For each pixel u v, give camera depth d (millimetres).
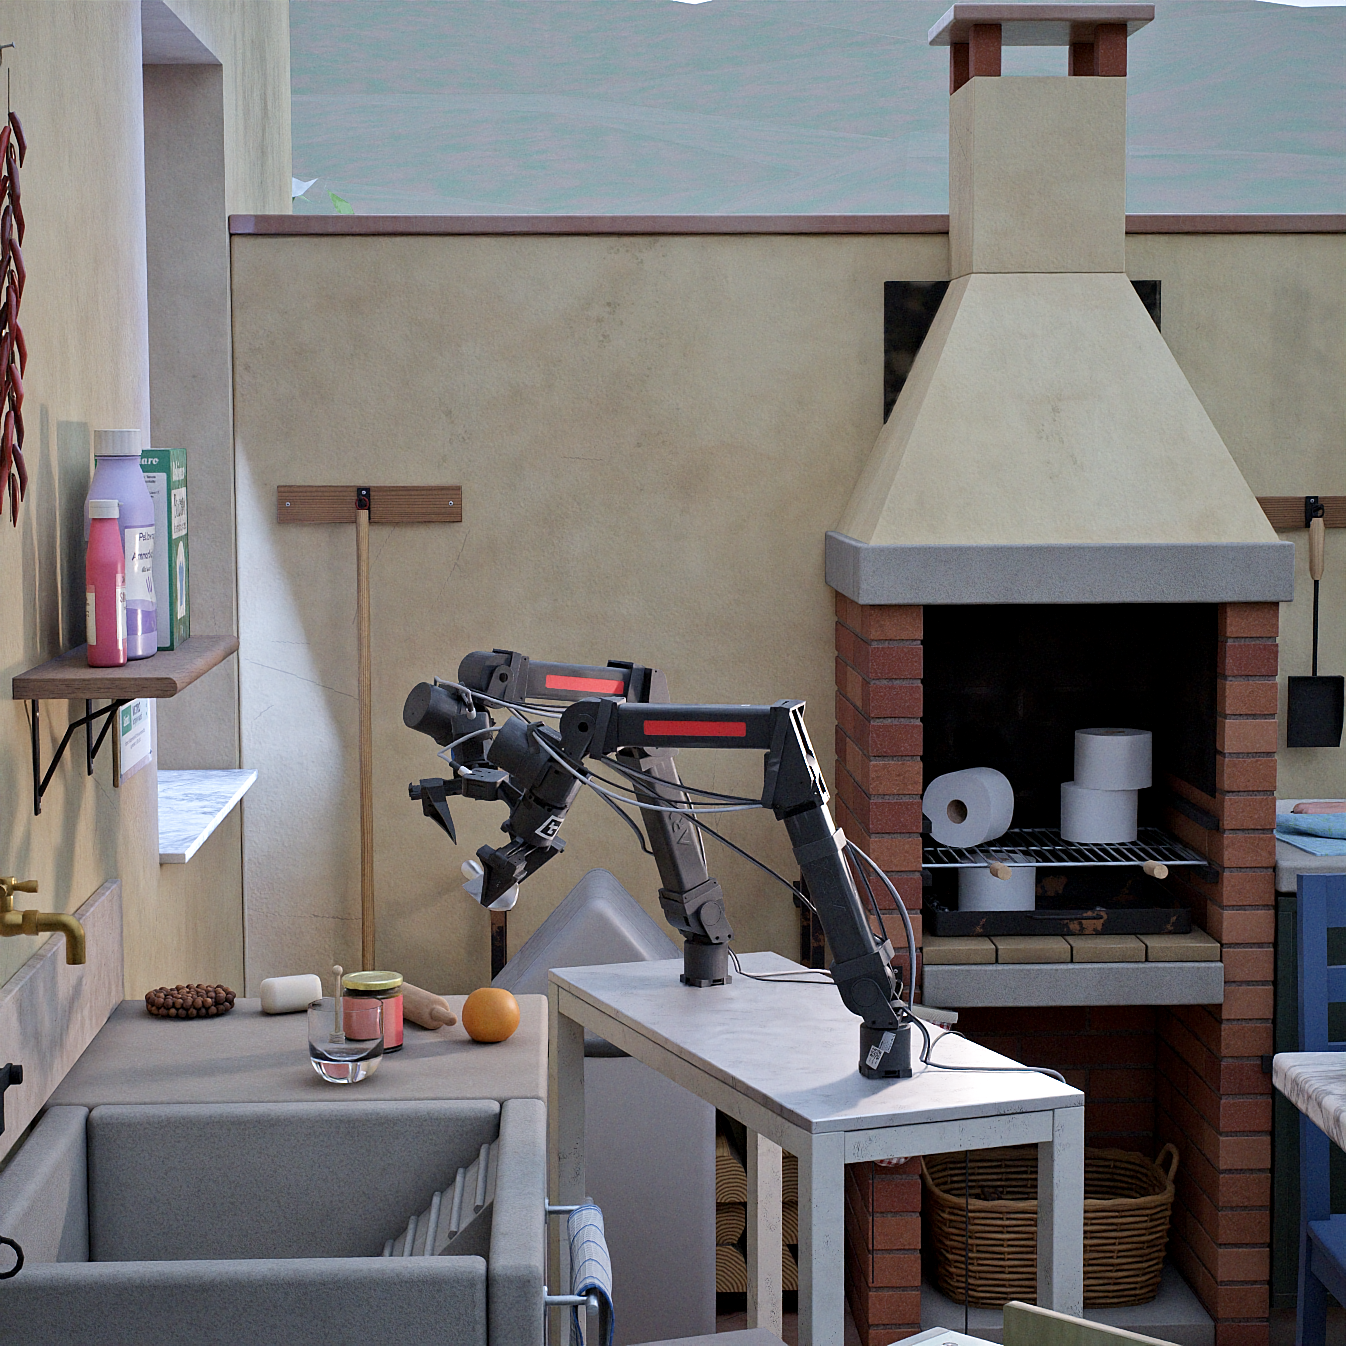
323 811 5235
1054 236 4897
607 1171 4479
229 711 5161
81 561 3519
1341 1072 3639
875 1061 3298
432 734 3583
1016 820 5221
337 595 5200
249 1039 3451
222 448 5117
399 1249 3049
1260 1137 4772
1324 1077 3611
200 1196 3098
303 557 5191
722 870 5278
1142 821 5227
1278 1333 4834
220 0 5030
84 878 3523
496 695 3600
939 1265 4963
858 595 4643
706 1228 4494
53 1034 3180
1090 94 4877
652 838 3808
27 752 3154
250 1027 3519
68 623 3423
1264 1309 4798
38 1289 2503
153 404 5104
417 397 5174
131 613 3274
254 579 5191
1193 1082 4962
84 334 3556
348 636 5208
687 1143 4479
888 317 5156
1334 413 5250
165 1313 2510
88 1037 3413
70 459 3446
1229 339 5229
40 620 3239
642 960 4450
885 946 3313
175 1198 3097
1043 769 5210
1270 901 4734
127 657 3275
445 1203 3045
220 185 5074
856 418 5212
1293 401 5245
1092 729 5086
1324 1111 3500
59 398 3374
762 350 5193
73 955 2688
